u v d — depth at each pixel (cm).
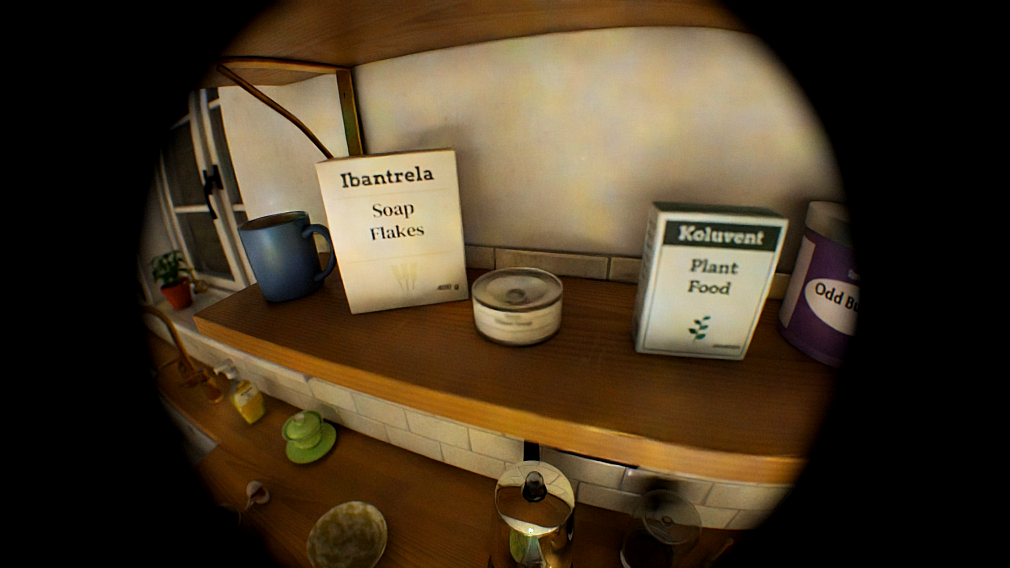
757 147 28.6
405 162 28.8
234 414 83.5
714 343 24.1
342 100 40.1
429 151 29.7
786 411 18.9
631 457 19.6
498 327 27.4
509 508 37.1
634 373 23.9
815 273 22.3
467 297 35.9
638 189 34.5
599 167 34.9
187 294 104.5
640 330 25.2
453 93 36.8
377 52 32.7
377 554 51.0
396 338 29.6
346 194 28.9
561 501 37.4
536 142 36.1
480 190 40.9
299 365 29.0
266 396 90.7
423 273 33.6
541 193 38.4
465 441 64.2
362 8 20.3
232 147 53.4
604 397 21.9
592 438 20.0
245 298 38.7
